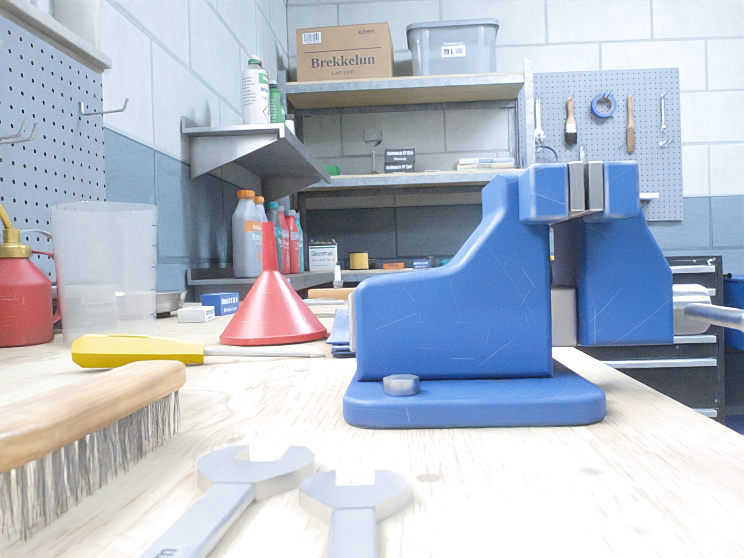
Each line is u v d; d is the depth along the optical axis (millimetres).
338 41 2598
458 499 201
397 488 197
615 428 278
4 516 178
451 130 2938
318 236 2988
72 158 970
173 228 1454
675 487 204
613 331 326
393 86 2534
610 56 2885
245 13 2182
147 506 202
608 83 2864
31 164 861
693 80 2864
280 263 1854
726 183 2866
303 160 1974
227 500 191
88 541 177
